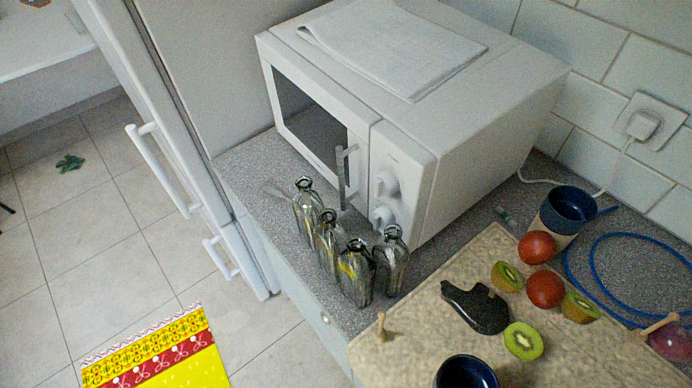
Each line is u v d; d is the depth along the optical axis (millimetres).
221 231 1146
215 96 838
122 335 1582
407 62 646
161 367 1492
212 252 1232
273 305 1631
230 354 1516
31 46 1612
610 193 793
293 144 892
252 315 1608
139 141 828
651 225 746
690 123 614
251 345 1533
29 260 1823
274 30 738
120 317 1630
